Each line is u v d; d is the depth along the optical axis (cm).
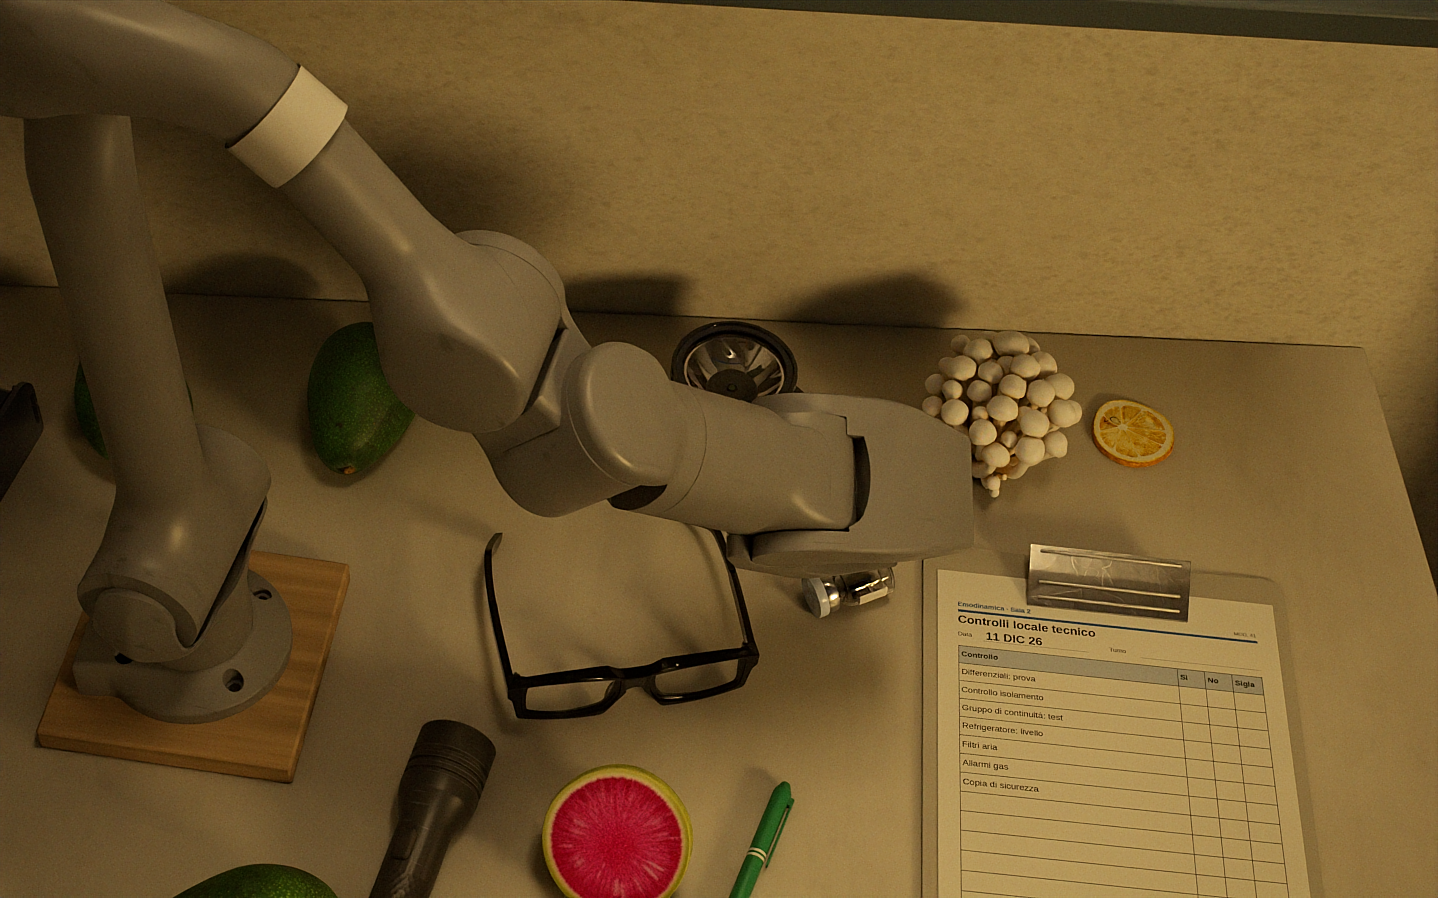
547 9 117.8
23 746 113.0
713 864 112.1
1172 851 114.7
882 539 102.1
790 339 137.5
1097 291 137.1
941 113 124.5
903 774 116.8
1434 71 122.7
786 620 122.9
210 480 105.1
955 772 116.7
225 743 112.3
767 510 99.1
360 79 121.6
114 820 110.6
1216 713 120.9
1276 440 135.6
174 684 112.3
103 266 89.7
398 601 121.3
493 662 119.2
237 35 80.0
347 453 123.3
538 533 125.4
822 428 101.8
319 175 82.5
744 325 129.8
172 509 103.0
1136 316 139.1
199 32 79.1
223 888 101.7
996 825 114.8
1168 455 133.7
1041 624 123.9
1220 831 115.8
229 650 112.7
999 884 112.4
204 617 105.6
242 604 111.6
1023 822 115.0
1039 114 124.8
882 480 102.9
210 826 110.9
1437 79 123.2
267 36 118.9
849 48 120.5
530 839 112.1
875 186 129.2
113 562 103.2
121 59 78.2
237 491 107.9
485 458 128.7
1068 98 123.8
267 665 114.2
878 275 135.5
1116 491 131.5
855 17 118.7
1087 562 125.3
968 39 120.1
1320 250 134.5
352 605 120.8
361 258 85.2
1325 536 130.7
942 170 128.2
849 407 103.3
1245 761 118.9
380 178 84.2
